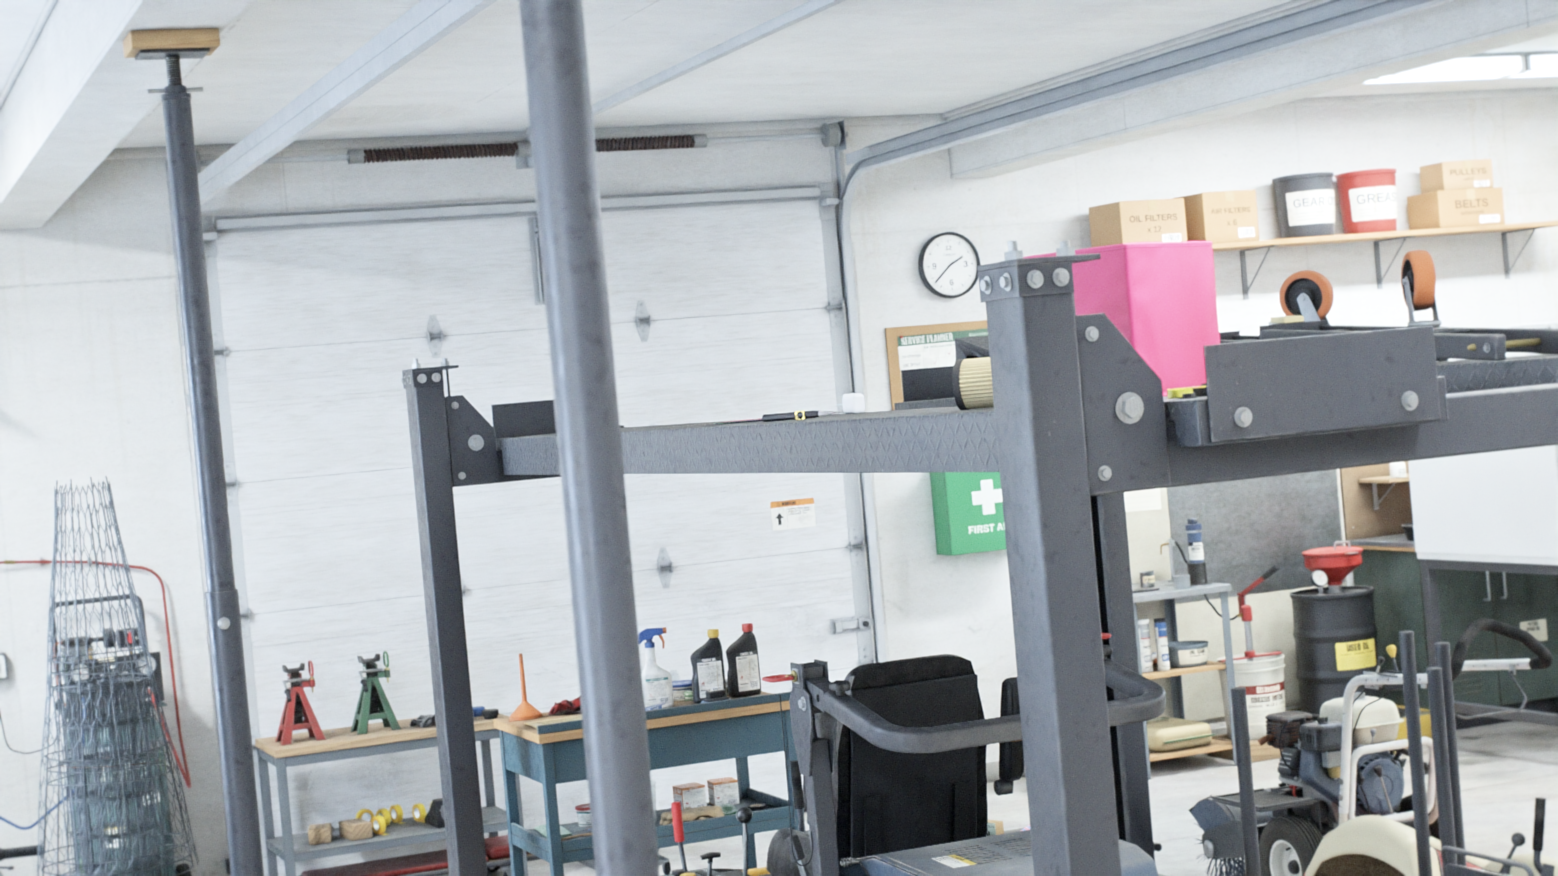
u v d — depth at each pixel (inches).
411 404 306.00
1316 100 468.03
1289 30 298.07
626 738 108.73
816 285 427.88
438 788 402.05
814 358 427.46
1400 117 475.69
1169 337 176.49
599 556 108.44
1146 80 331.57
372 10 279.54
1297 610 450.84
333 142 398.61
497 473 308.07
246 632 390.75
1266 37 302.81
